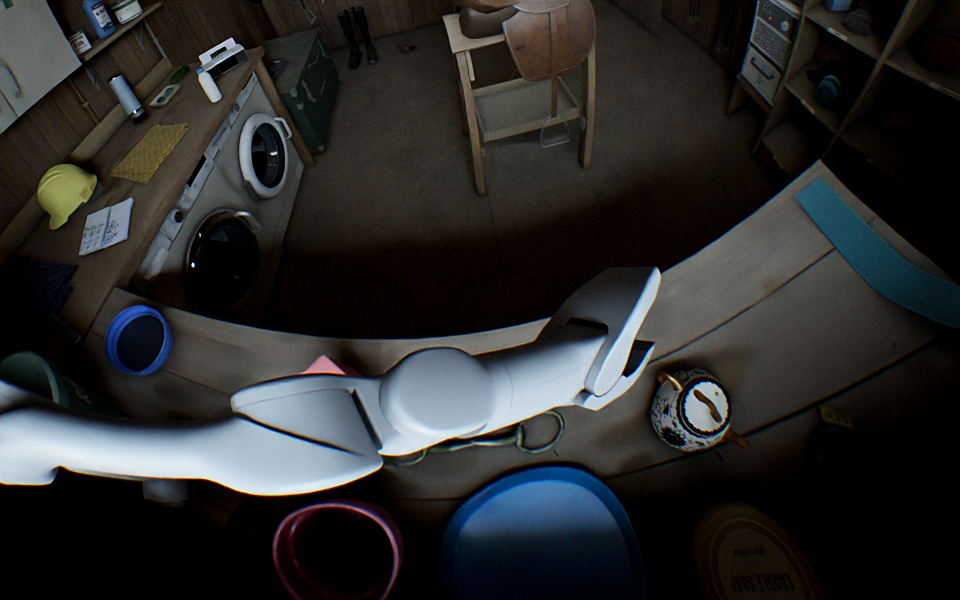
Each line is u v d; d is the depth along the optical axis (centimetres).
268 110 182.6
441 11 305.3
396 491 12.2
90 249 72.7
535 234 108.8
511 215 122.9
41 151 106.2
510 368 10.8
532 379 9.5
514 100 147.7
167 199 90.0
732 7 88.6
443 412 8.3
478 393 9.2
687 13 141.3
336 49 342.1
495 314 86.4
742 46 85.6
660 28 165.7
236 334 46.1
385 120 219.5
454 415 8.0
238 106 152.8
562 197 117.0
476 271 107.1
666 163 95.1
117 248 73.9
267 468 5.3
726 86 95.3
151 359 41.0
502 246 111.8
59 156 113.8
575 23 104.7
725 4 92.2
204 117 128.4
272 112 186.1
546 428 13.5
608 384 7.3
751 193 45.3
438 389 9.8
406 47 282.0
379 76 270.0
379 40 325.3
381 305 109.3
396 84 251.4
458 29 127.0
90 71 142.0
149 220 82.3
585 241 92.8
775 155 39.5
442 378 10.5
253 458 5.9
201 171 117.1
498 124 139.4
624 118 131.6
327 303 117.7
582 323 14.2
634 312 10.3
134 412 28.2
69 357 39.0
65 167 94.9
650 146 108.4
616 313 11.7
